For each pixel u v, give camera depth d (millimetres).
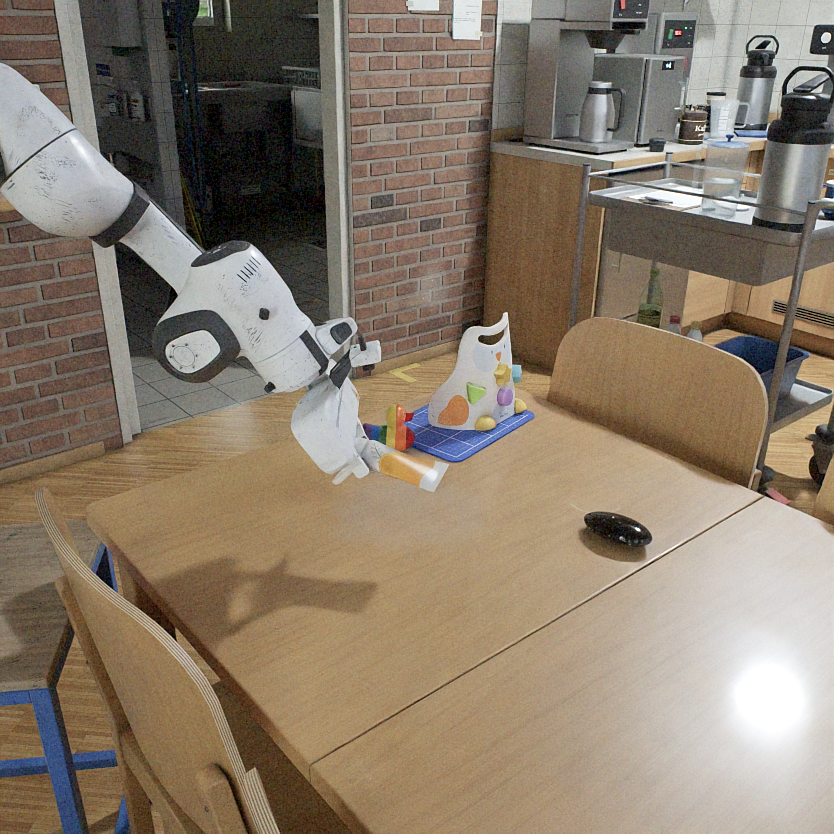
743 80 3947
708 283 3893
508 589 1050
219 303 967
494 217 3689
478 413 1438
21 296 2589
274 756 1166
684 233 2456
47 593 1204
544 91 3363
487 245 3769
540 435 1437
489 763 805
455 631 978
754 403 1340
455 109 3408
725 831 740
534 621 995
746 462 1358
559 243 3442
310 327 1012
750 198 2717
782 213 2234
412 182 3393
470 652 946
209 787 804
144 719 919
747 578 1075
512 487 1277
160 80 4443
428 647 952
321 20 3020
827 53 3527
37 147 896
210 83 6414
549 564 1099
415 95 3260
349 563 1097
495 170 3609
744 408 1359
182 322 977
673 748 824
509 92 3550
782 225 2242
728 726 850
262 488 1268
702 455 1440
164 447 2987
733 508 1228
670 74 3406
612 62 3440
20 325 2619
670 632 979
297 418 997
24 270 2569
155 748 949
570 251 3408
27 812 1621
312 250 5495
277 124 6335
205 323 969
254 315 968
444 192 3519
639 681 907
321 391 1050
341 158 3174
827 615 1010
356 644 956
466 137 3493
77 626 1113
